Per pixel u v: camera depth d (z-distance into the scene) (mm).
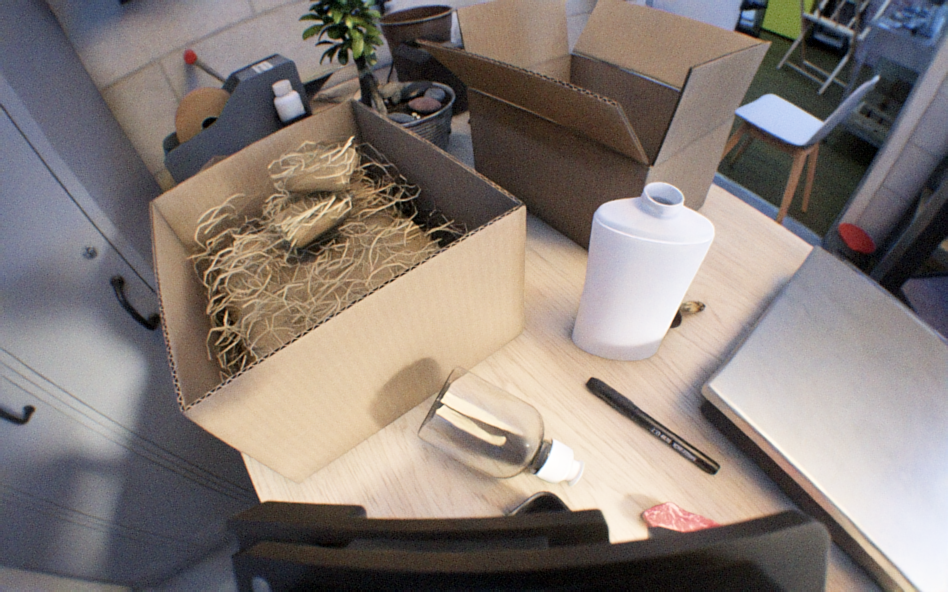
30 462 491
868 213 1295
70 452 543
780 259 427
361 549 71
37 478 515
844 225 1349
